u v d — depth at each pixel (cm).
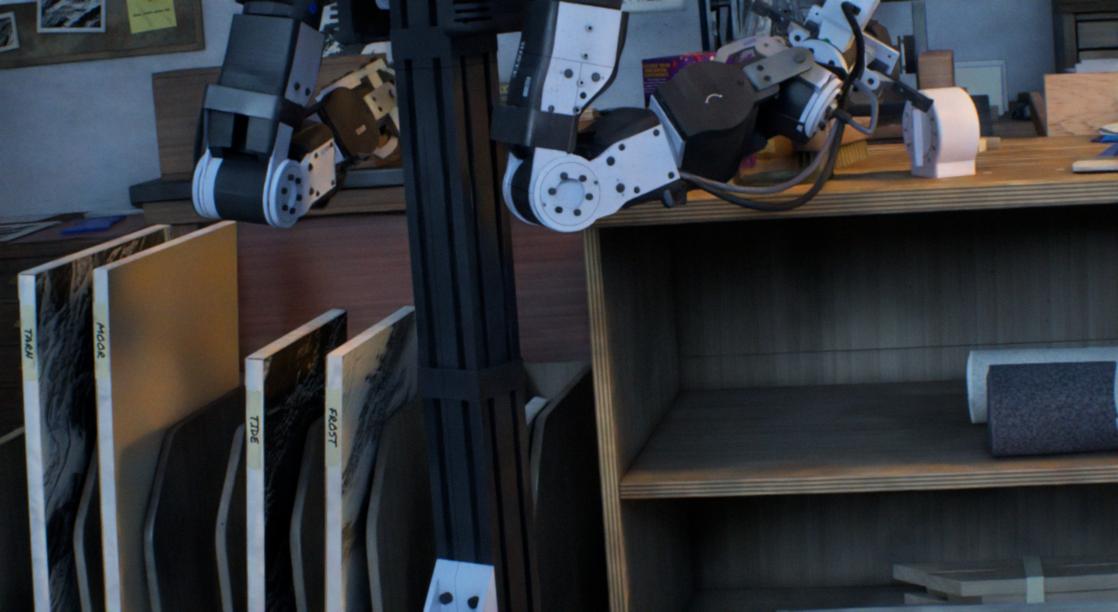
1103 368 203.5
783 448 217.7
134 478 226.0
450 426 173.8
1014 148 228.7
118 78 547.3
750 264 248.3
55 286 223.7
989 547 248.3
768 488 206.0
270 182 173.5
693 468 212.2
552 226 158.6
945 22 502.5
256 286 272.5
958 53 503.2
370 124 188.3
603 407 207.5
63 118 552.4
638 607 217.3
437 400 175.1
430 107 169.2
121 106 548.5
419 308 173.5
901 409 231.8
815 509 251.8
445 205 170.1
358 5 173.1
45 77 551.4
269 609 221.2
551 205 158.4
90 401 234.3
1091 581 229.2
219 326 250.9
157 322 231.0
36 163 556.2
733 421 232.7
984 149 227.3
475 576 174.3
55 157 554.8
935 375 246.1
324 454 232.5
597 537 251.4
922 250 243.9
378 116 190.0
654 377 233.3
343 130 184.2
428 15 167.6
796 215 199.2
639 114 160.5
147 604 230.8
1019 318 243.0
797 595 250.4
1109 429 201.1
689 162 163.6
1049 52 498.6
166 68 544.1
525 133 158.1
